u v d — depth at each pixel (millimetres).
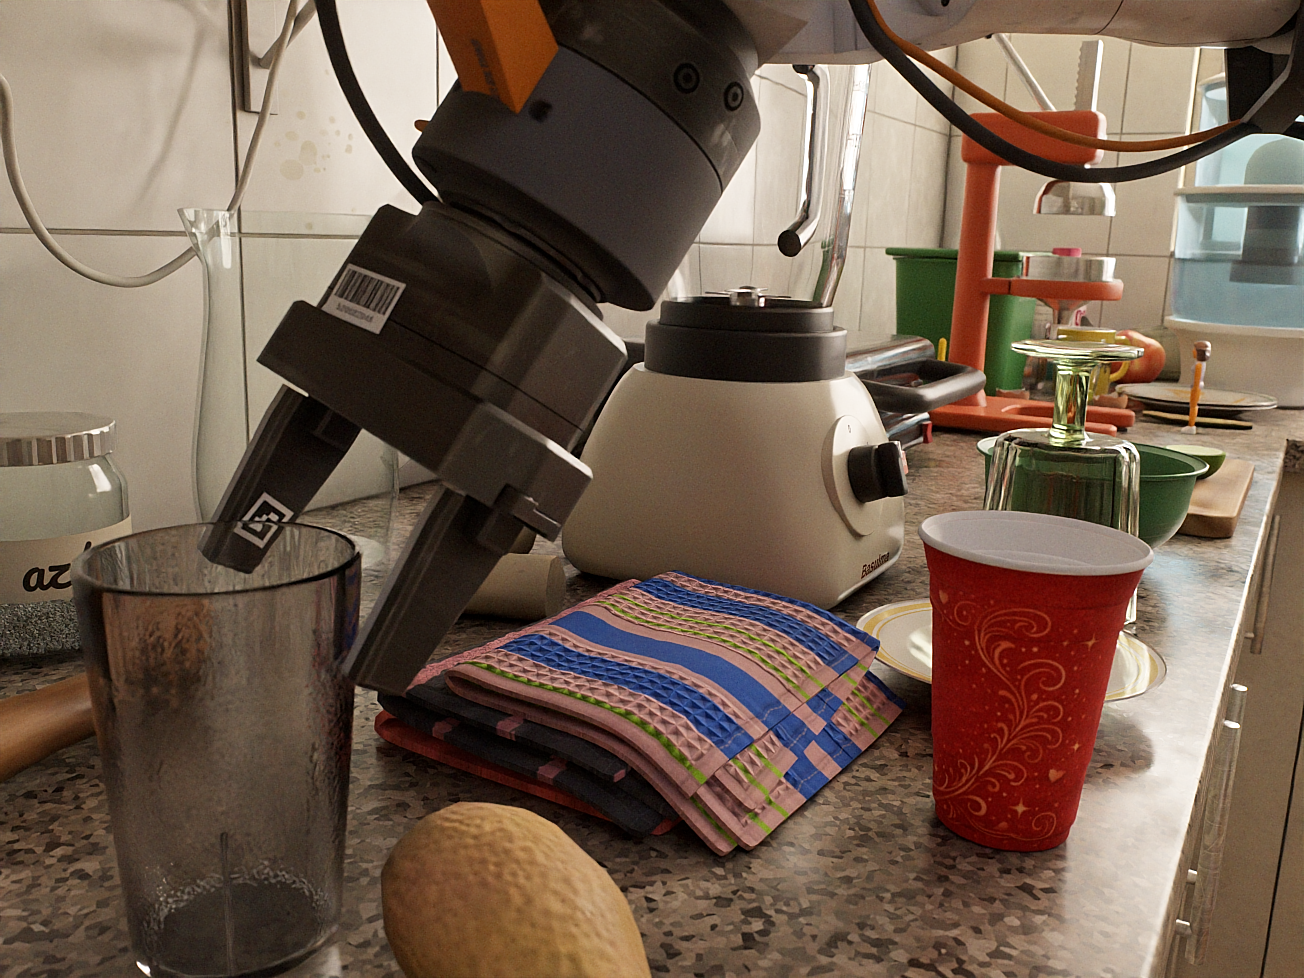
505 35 304
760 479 637
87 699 448
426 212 340
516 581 619
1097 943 357
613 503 682
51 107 643
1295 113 432
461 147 322
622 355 348
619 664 465
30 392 654
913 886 385
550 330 320
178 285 729
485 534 320
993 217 1325
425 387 320
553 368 327
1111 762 484
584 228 321
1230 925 1513
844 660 516
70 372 674
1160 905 380
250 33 742
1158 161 415
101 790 431
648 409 672
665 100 324
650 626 512
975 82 2045
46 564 537
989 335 1526
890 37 388
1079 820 434
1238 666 1456
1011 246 2061
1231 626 665
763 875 389
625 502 678
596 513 688
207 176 737
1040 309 1936
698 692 448
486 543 322
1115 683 522
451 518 317
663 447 666
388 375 328
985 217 1321
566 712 427
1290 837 1456
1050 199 1261
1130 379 1789
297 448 367
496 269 326
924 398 923
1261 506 983
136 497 723
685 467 658
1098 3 390
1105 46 1931
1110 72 1934
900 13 407
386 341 337
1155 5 396
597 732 422
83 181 665
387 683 325
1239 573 775
